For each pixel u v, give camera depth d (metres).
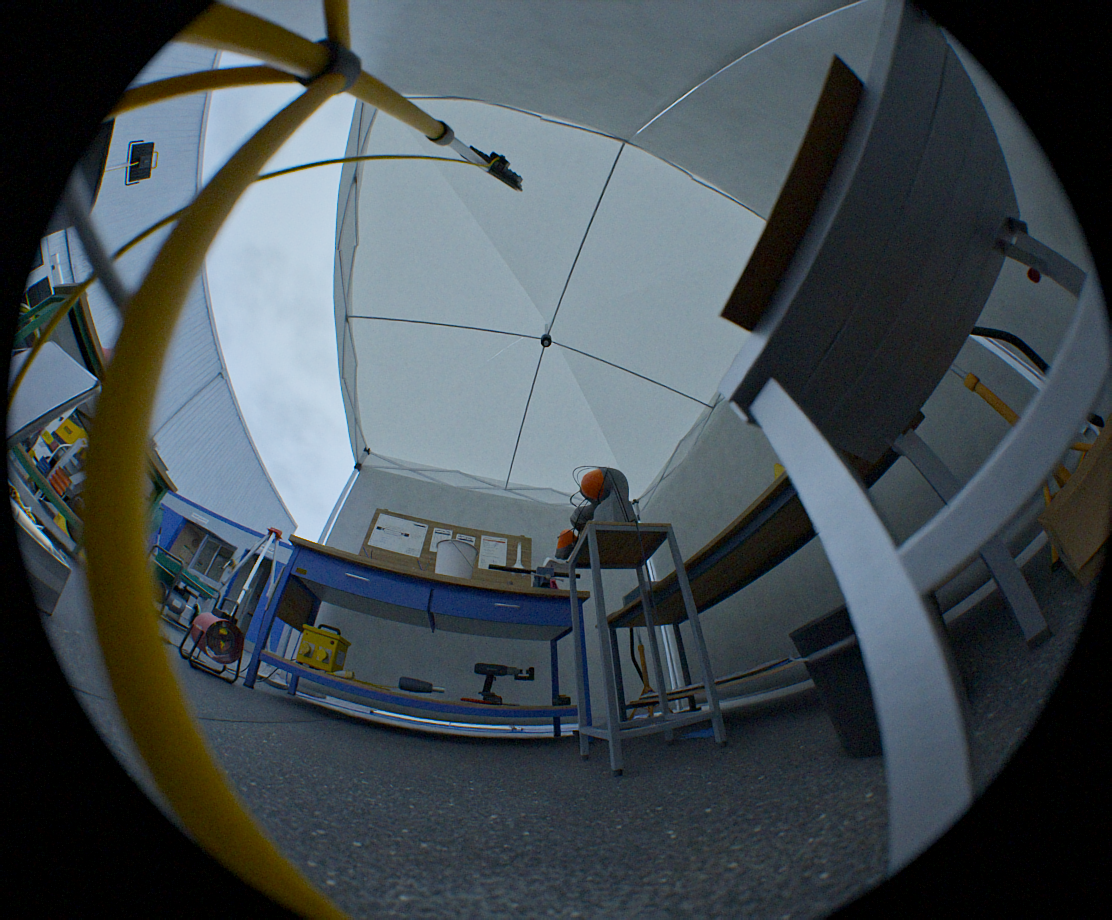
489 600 1.461
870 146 0.109
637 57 0.409
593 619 2.169
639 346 2.470
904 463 0.854
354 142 1.004
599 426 3.075
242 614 3.874
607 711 0.617
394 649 1.529
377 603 1.311
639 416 2.835
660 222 1.712
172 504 3.531
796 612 1.202
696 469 2.451
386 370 2.290
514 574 2.176
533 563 2.420
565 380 2.846
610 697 0.643
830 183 0.159
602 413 2.968
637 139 1.048
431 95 0.987
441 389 2.680
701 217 1.634
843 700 0.228
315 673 0.838
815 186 0.168
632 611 1.440
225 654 0.558
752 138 0.598
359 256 1.612
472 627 1.529
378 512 2.178
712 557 1.034
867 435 0.346
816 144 0.141
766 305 0.253
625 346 2.512
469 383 2.716
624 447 3.097
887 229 0.157
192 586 1.083
